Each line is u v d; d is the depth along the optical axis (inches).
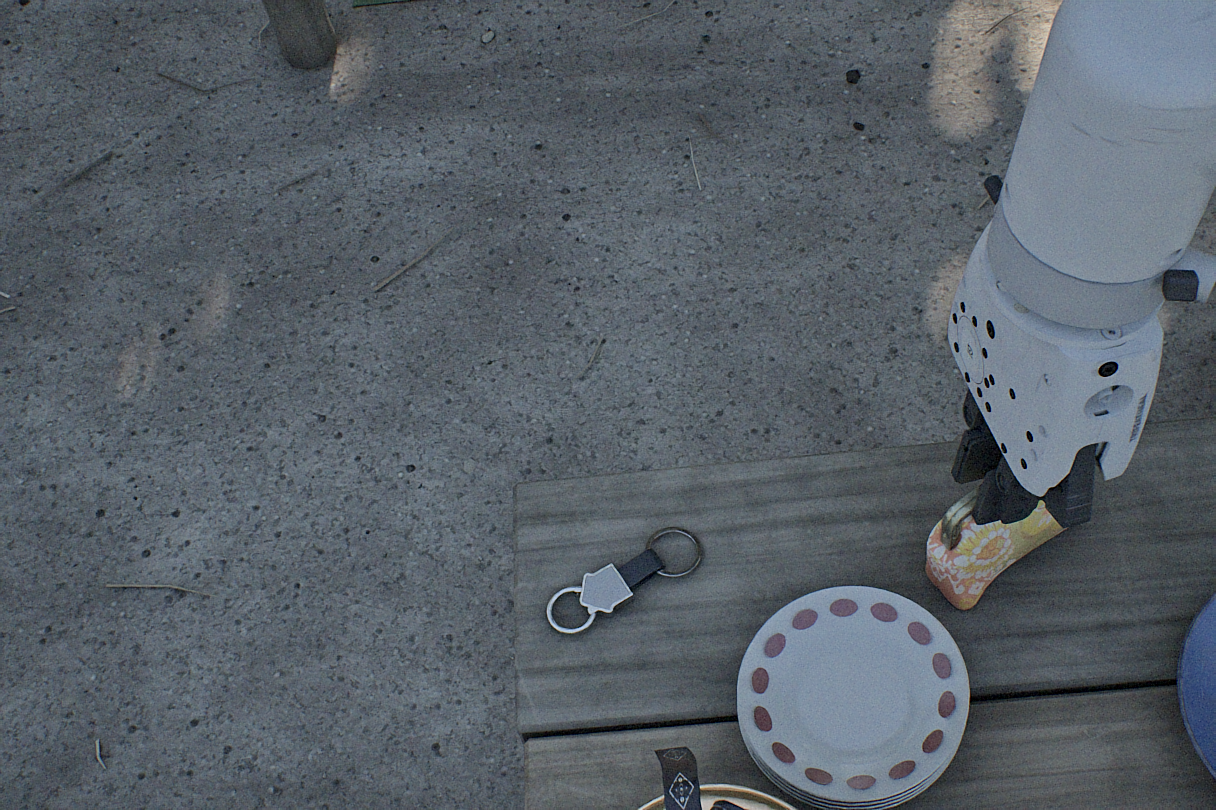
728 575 37.77
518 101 83.58
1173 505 37.37
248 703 69.55
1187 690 34.41
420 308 78.21
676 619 37.40
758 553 37.95
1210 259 27.81
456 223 80.37
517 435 74.33
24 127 86.50
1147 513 37.34
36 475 76.13
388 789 67.09
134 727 69.61
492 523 72.35
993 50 81.70
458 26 86.49
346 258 80.07
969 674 36.02
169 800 67.89
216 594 72.19
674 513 38.67
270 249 80.84
